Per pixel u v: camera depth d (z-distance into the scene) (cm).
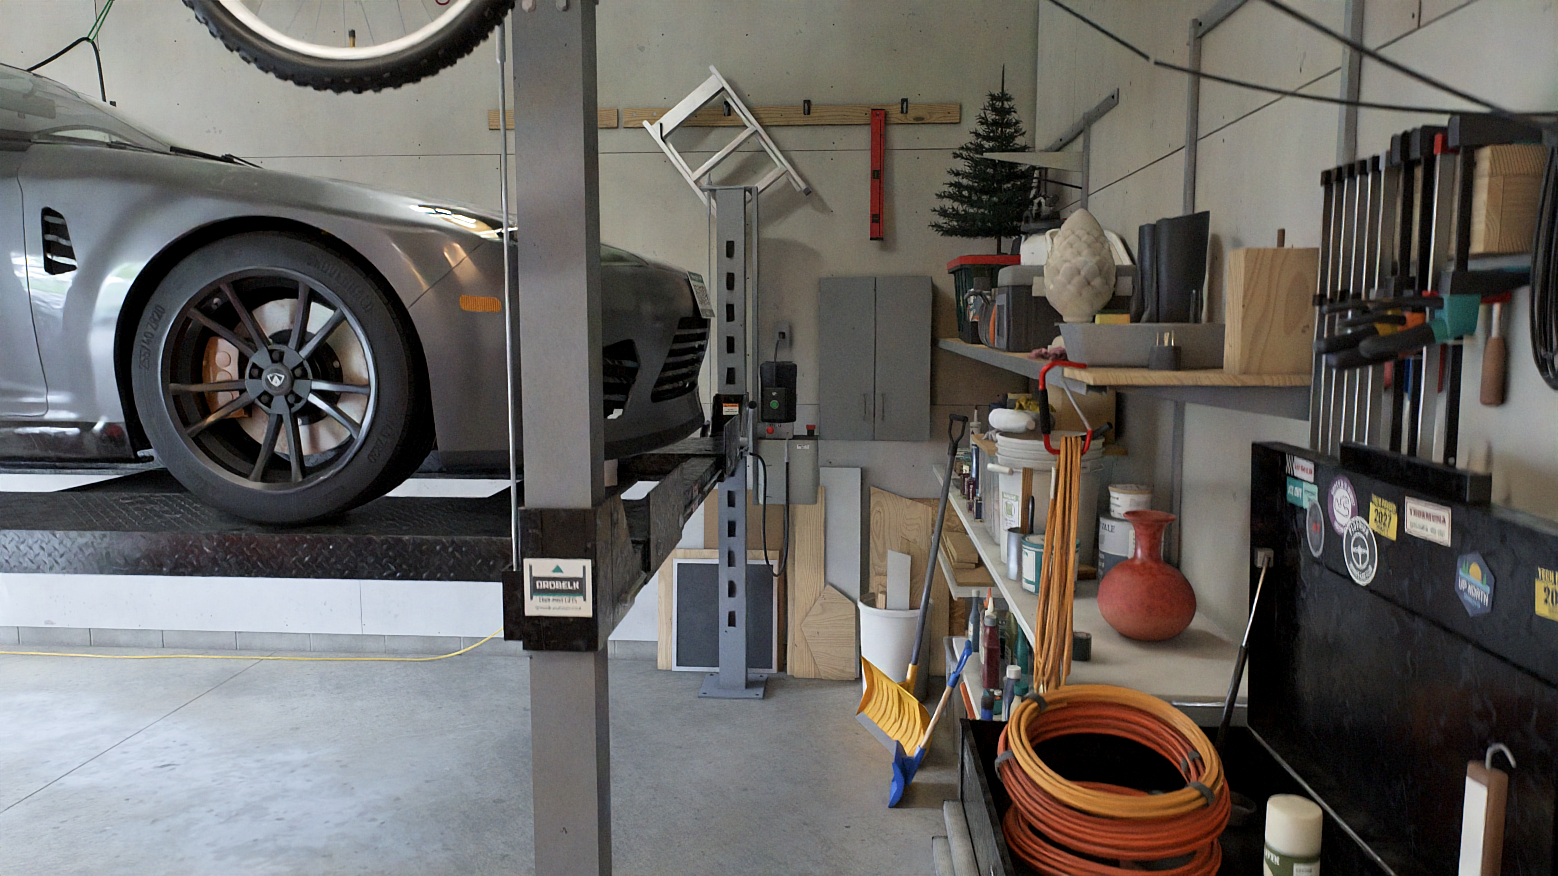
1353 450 144.6
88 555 240.0
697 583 500.3
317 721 437.8
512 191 495.2
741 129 484.0
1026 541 259.0
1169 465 273.8
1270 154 209.8
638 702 459.2
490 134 492.9
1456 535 121.4
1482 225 126.4
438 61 158.0
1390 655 136.0
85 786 377.1
